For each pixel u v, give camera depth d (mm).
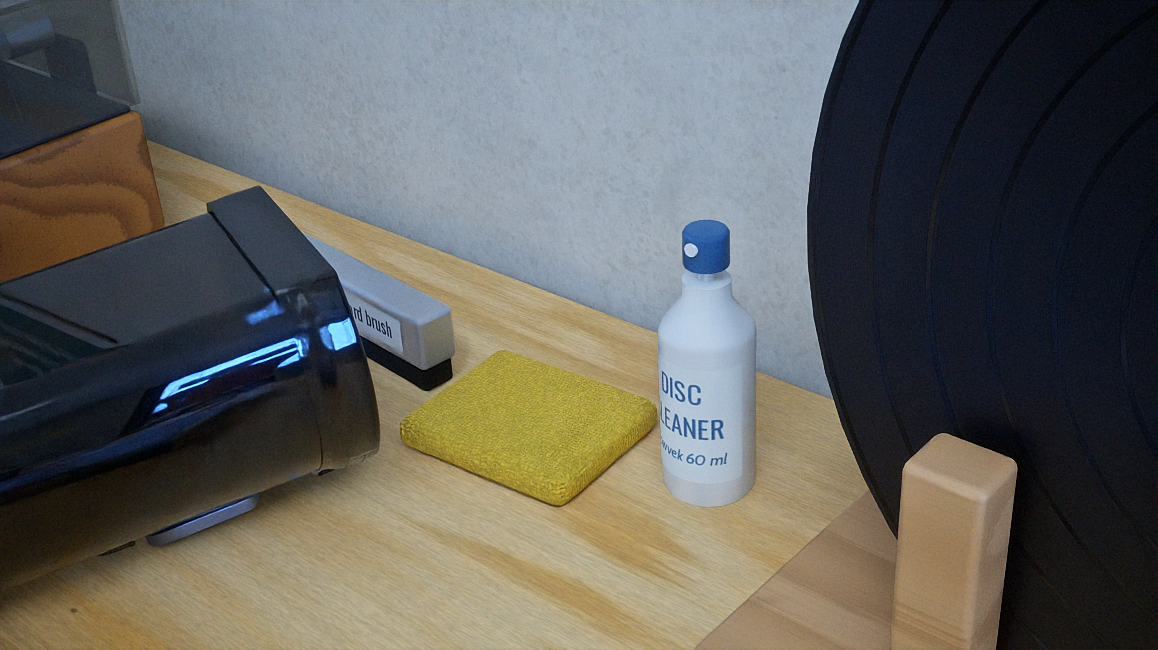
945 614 382
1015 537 388
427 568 523
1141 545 362
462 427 576
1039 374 362
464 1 677
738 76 586
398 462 582
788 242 605
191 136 894
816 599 476
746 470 542
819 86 561
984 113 344
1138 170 324
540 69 662
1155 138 318
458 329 672
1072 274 345
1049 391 362
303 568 527
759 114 587
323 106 788
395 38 722
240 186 829
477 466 564
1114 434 355
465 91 703
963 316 371
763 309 631
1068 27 322
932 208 364
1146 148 320
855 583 482
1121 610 374
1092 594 378
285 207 801
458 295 701
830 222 388
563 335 662
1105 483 362
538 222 708
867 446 410
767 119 585
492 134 703
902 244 375
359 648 488
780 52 567
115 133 715
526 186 702
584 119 656
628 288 684
